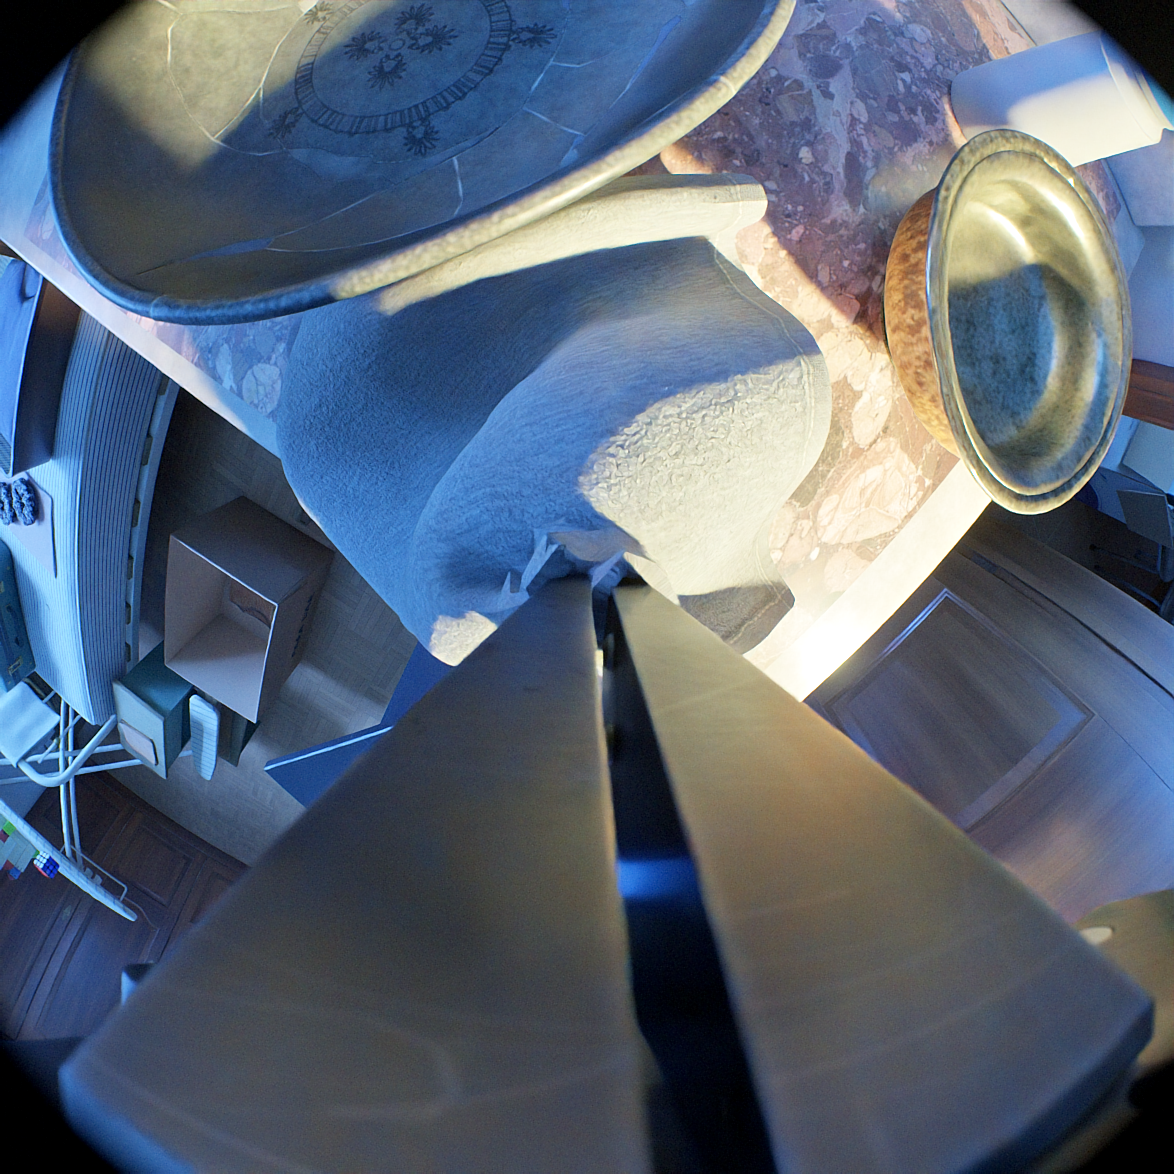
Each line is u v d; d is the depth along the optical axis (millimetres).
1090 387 92
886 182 102
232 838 1812
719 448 94
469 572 96
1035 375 114
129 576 720
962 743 746
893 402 146
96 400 403
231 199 75
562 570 86
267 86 59
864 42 67
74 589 542
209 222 72
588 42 68
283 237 83
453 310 97
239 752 1141
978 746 709
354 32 55
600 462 87
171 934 1272
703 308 110
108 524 578
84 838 1198
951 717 803
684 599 122
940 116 81
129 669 865
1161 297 106
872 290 125
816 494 164
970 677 810
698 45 54
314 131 75
